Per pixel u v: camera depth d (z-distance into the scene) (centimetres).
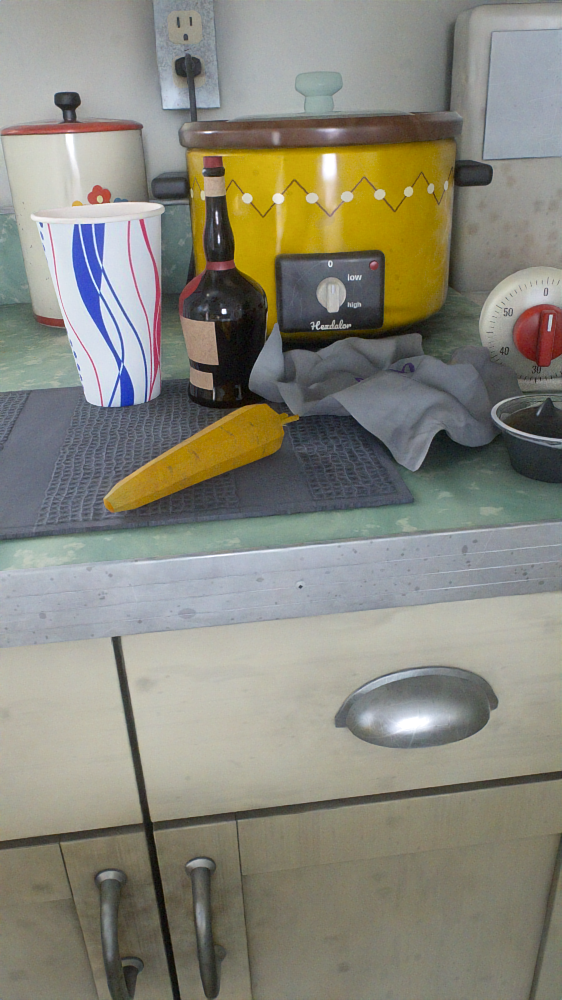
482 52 77.8
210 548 37.7
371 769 49.2
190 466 41.9
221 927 54.6
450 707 44.8
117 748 45.7
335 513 40.5
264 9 80.6
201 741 46.3
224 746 46.7
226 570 37.4
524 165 83.3
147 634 42.2
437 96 86.5
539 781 51.8
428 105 86.8
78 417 53.9
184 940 54.7
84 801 47.4
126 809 48.1
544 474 42.3
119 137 71.1
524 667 46.8
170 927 53.9
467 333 70.8
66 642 41.8
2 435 51.4
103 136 70.0
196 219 67.1
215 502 41.4
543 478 42.6
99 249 49.2
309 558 37.7
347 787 49.7
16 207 74.2
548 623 45.4
